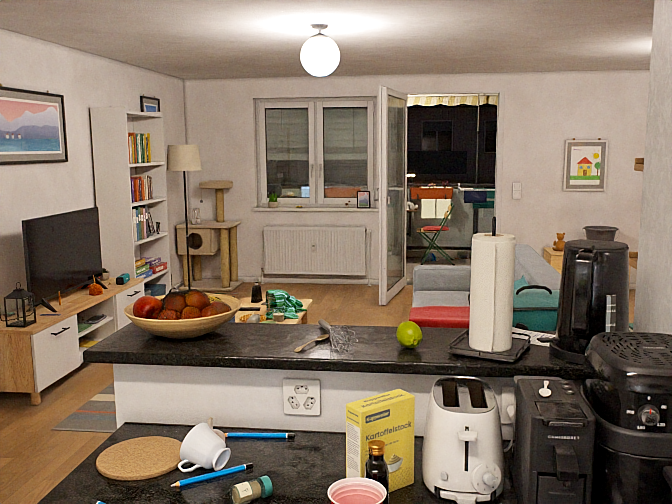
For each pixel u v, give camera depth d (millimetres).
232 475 1369
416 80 7205
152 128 6150
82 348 4832
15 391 4024
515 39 4871
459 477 1247
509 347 1509
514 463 1291
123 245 5542
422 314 4326
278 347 1572
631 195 7113
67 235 4685
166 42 4889
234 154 7589
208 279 7799
